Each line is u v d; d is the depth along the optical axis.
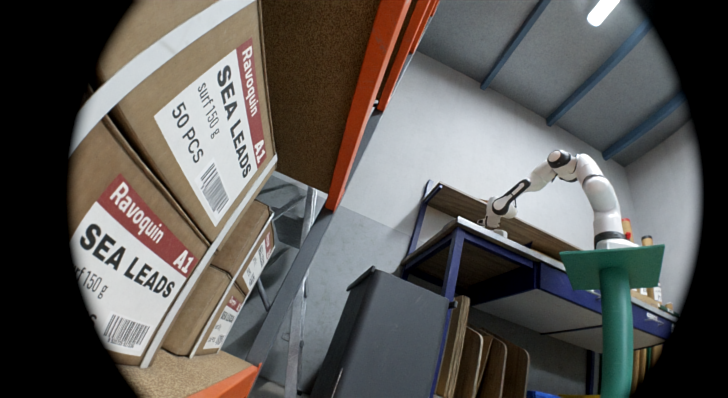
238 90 0.191
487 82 3.072
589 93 2.867
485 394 1.044
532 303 1.375
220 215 0.240
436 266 1.672
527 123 3.121
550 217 2.487
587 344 1.690
